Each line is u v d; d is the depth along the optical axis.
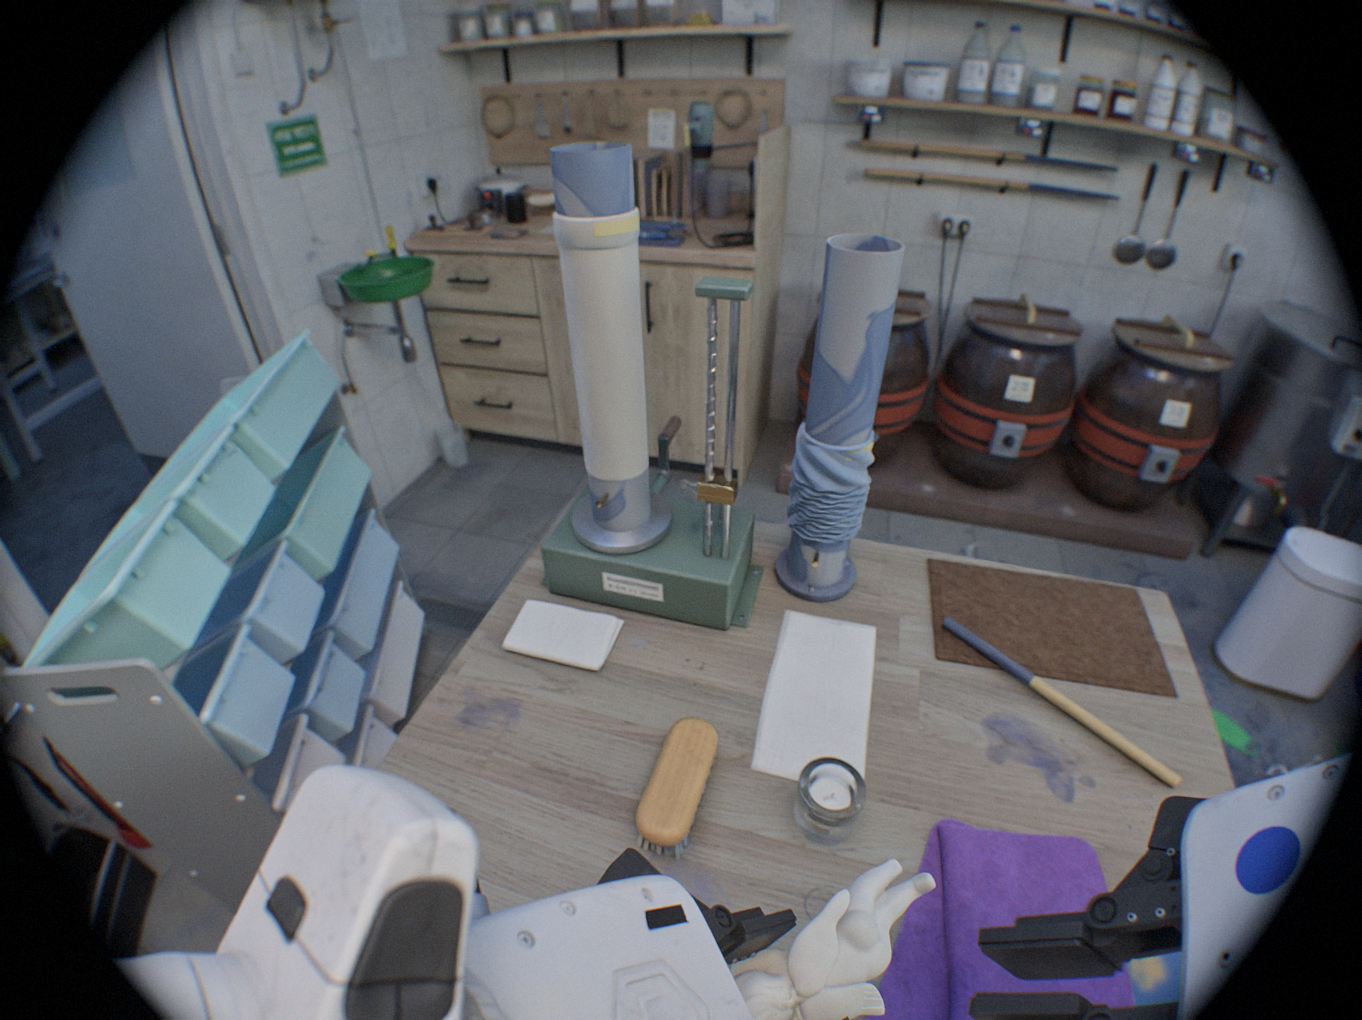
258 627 0.956
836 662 0.730
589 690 0.706
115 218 1.606
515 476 2.510
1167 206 1.888
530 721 0.674
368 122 1.897
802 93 2.052
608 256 0.574
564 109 2.255
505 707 0.689
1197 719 0.643
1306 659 1.462
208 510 0.823
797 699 0.689
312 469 1.425
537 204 2.370
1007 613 0.782
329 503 1.243
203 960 0.114
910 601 0.809
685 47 2.065
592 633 0.757
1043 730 0.648
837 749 0.639
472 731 0.664
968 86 1.778
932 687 0.700
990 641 0.746
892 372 2.029
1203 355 1.761
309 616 1.055
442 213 2.358
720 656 0.742
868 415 0.669
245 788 0.827
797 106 2.082
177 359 1.890
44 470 2.676
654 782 0.563
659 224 1.928
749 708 0.683
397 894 0.112
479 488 2.447
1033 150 1.936
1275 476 1.767
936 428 2.262
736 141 2.196
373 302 1.775
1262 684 1.568
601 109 2.257
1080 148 1.884
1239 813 0.153
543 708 0.687
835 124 2.082
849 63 1.849
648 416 2.327
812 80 2.019
